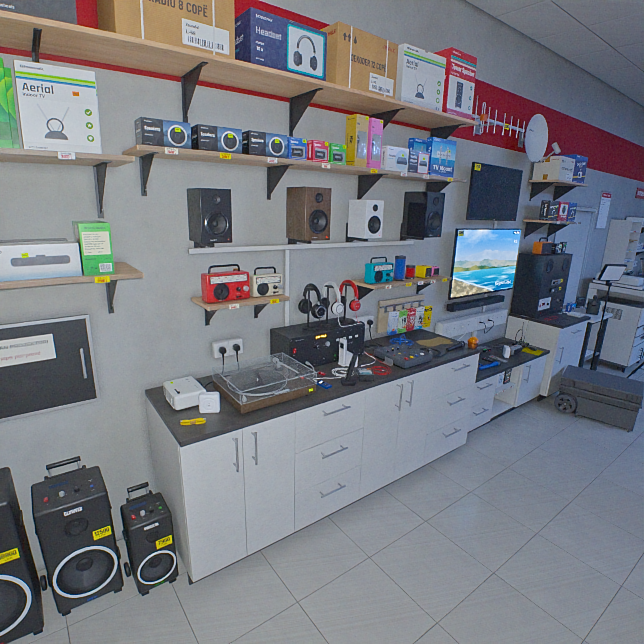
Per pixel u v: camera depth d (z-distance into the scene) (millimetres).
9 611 1520
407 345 2675
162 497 1904
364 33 1949
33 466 1812
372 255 2755
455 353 2706
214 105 1909
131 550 1743
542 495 2607
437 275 2971
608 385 3472
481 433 3343
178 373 2132
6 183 1515
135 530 1720
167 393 1905
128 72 1665
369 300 2841
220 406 1901
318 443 2103
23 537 1599
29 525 1857
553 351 3747
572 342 3925
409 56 2164
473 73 2503
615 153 4742
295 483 2074
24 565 1522
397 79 2205
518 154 3506
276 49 1717
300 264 2425
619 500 2559
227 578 1957
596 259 5120
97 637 1638
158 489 2154
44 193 1597
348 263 2646
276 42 1709
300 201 2083
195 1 1483
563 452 3091
